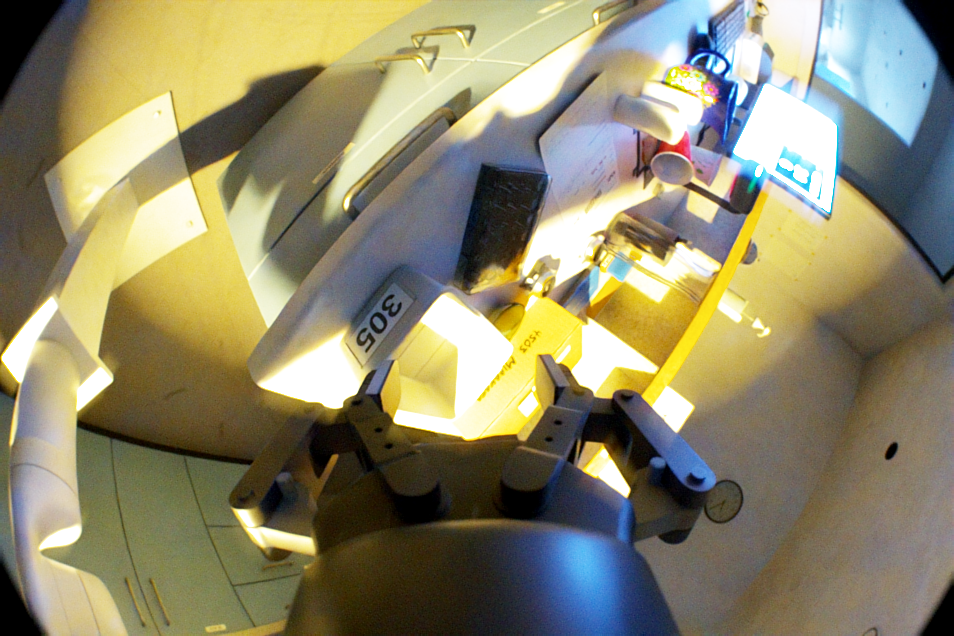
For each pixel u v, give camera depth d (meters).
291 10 0.519
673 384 1.913
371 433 0.094
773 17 0.531
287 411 1.433
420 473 0.075
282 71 0.643
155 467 0.756
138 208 0.524
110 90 0.268
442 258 0.308
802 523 1.166
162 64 0.357
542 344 0.475
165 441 0.931
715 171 0.549
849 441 1.144
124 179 0.453
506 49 0.370
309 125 0.487
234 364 1.083
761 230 1.642
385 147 0.349
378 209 0.243
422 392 0.385
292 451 0.090
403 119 0.364
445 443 0.100
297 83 0.701
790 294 1.766
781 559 1.118
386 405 0.137
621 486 0.594
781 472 1.430
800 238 1.381
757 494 1.453
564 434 0.092
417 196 0.245
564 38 0.344
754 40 0.537
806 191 0.482
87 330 0.207
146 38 0.259
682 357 0.577
